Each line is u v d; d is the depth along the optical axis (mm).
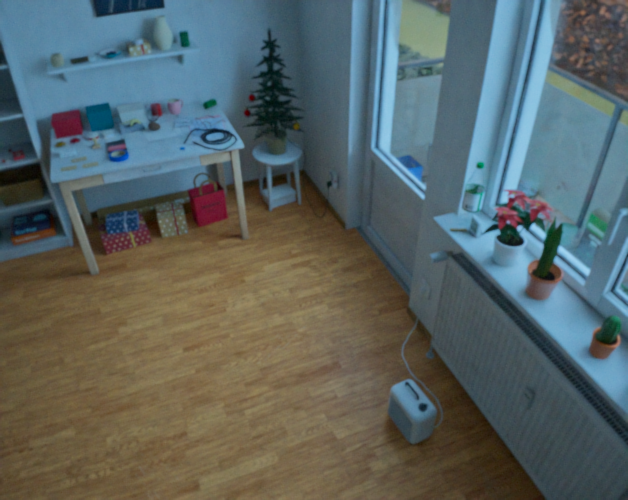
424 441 2469
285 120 3625
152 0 3183
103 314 3119
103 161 3046
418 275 2892
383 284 3322
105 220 3707
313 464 2380
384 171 3193
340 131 3432
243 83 3738
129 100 3506
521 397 2090
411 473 2345
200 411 2598
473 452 2423
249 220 3872
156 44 3274
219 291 3273
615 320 1642
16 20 2953
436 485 2300
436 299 2768
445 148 2346
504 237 1951
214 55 3547
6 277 3375
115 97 3459
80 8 3060
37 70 3168
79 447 2435
